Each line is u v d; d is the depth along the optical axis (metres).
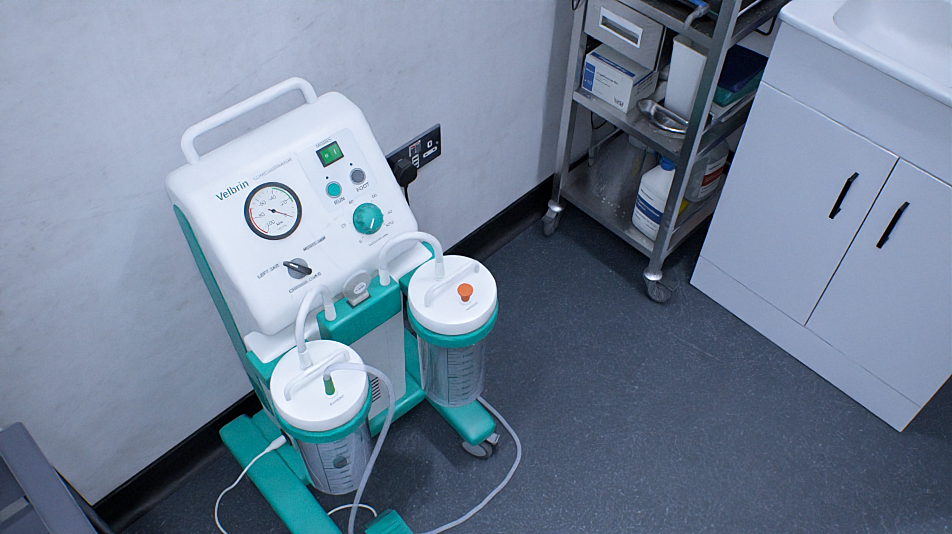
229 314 1.314
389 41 1.430
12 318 1.191
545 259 2.121
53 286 1.212
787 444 1.798
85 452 1.479
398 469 1.749
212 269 1.219
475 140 1.813
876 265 1.615
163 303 1.403
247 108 1.174
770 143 1.645
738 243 1.868
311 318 1.251
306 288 1.183
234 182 1.132
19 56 0.976
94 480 1.544
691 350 1.951
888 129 1.436
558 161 2.004
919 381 1.694
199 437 1.694
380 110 1.521
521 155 1.999
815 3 1.470
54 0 0.967
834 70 1.451
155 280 1.358
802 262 1.755
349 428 1.147
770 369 1.920
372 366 1.536
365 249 1.228
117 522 1.655
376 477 1.737
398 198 1.254
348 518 1.679
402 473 1.744
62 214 1.151
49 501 0.993
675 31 1.572
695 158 1.701
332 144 1.198
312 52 1.315
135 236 1.272
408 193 1.745
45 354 1.277
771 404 1.861
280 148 1.167
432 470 1.749
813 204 1.648
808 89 1.512
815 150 1.573
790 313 1.867
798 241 1.731
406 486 1.725
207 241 1.128
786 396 1.875
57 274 1.205
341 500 1.703
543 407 1.849
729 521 1.686
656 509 1.701
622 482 1.738
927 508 1.707
